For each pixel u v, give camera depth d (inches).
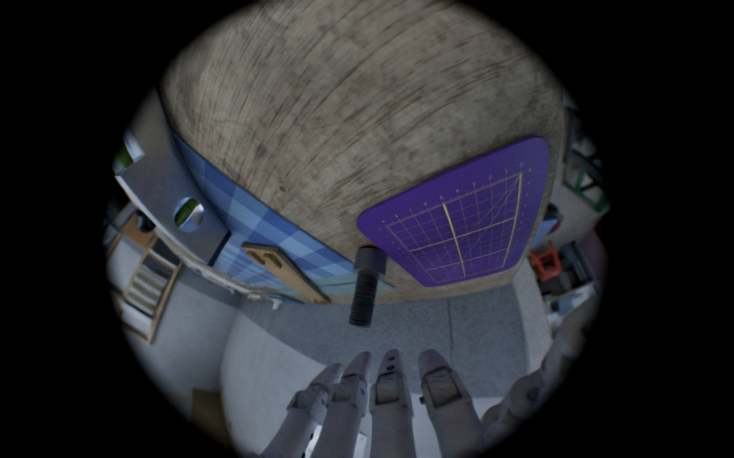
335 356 13.69
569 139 12.06
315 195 3.53
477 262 5.00
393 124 2.04
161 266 35.54
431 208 3.24
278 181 3.27
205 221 4.00
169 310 32.90
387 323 12.62
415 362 8.97
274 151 2.62
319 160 2.75
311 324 19.17
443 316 9.83
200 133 2.06
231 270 13.03
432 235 4.03
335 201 3.63
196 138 2.14
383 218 3.74
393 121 2.00
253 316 37.22
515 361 4.54
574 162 15.32
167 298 33.99
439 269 5.79
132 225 23.86
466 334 7.91
